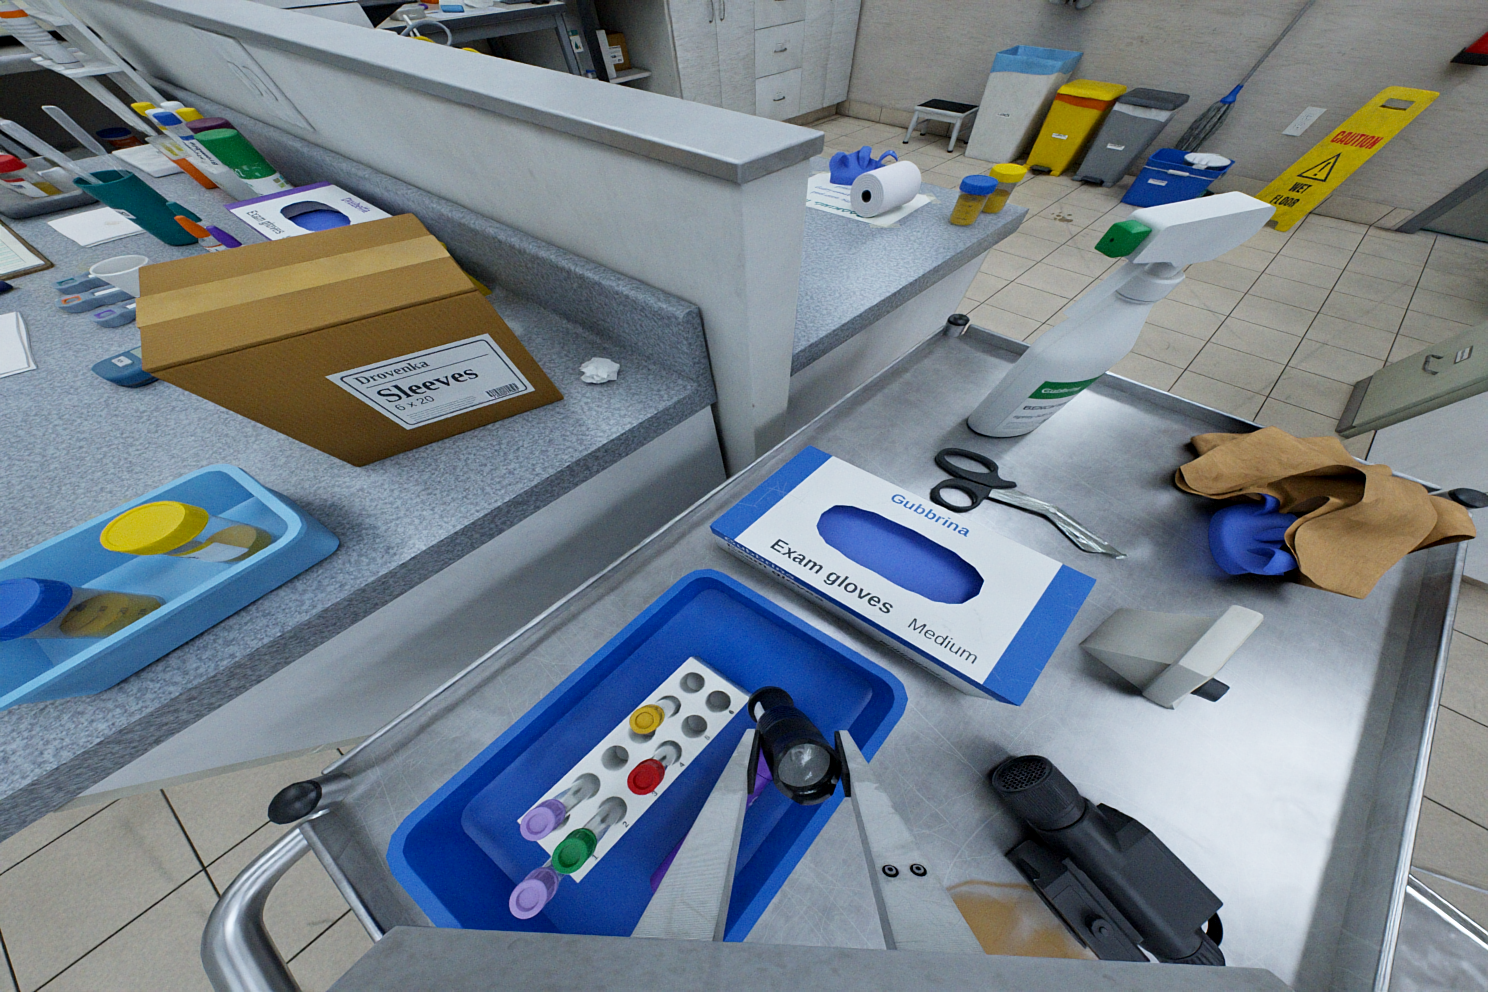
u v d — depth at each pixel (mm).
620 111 250
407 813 259
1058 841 227
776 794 262
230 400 268
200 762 316
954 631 257
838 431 432
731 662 305
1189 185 2290
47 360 439
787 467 327
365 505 339
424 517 333
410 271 291
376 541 321
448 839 238
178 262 299
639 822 254
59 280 506
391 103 355
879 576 277
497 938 60
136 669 265
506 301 497
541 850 247
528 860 245
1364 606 330
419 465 362
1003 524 371
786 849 218
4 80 1448
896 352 741
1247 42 2114
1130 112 2307
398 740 280
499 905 220
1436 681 284
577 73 2002
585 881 239
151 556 311
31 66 1182
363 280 284
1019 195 2570
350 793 264
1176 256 240
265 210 491
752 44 2511
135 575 303
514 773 268
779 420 504
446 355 311
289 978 228
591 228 336
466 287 280
